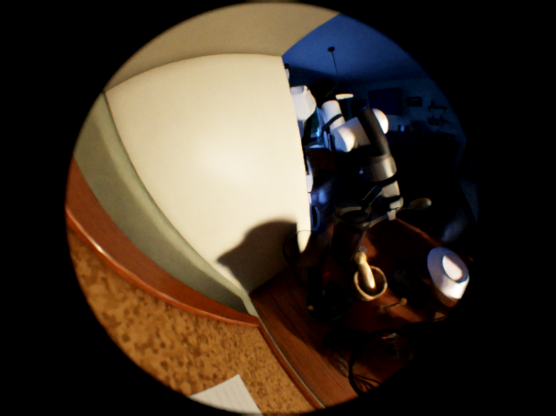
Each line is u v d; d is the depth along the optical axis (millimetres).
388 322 132
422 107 1162
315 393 68
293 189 228
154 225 96
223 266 208
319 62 1236
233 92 109
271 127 157
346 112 3050
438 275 113
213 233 173
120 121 54
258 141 156
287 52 956
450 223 629
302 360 133
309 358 134
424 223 851
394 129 2003
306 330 186
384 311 143
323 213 1580
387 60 728
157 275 52
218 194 156
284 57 1080
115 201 51
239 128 135
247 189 177
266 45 77
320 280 279
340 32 471
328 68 1436
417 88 979
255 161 166
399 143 861
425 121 1286
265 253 257
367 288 182
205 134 117
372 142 169
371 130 155
